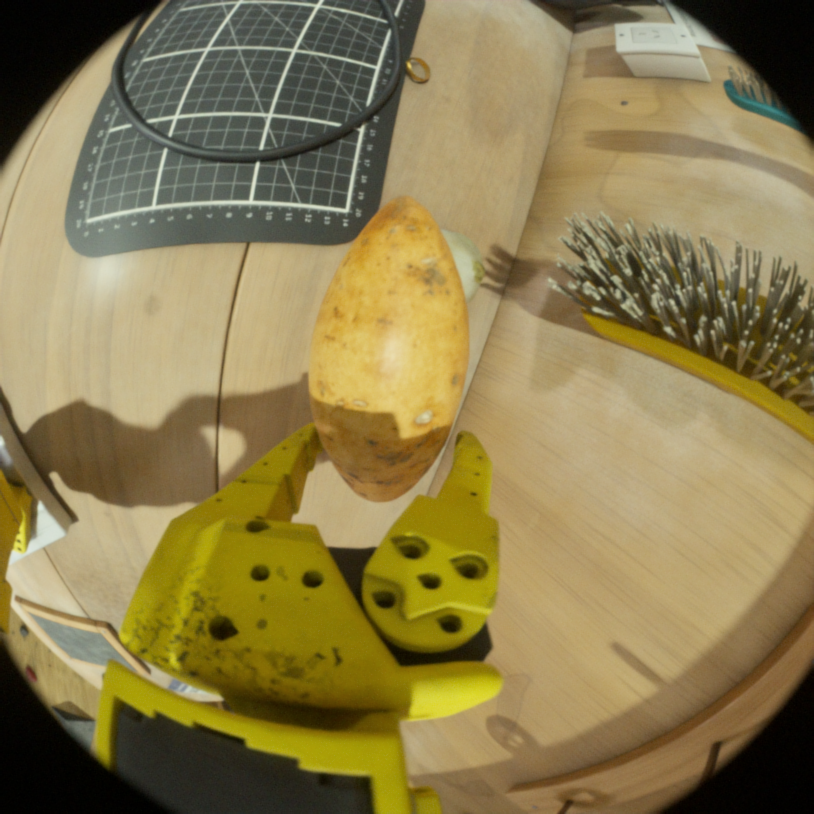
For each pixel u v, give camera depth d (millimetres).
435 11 71
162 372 116
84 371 87
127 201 68
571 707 116
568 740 101
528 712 140
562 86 146
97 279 76
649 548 116
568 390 171
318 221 127
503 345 215
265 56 60
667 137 90
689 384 110
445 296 70
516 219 192
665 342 88
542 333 189
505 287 216
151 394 116
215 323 124
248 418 154
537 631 160
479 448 102
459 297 74
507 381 210
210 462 150
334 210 128
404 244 67
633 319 89
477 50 103
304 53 69
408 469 95
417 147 133
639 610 110
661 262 64
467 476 86
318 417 83
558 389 177
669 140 90
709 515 92
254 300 131
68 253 58
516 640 171
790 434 57
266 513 61
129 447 116
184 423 133
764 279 65
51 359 70
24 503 51
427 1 62
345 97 96
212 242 104
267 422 162
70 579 94
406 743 245
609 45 81
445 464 255
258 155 91
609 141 129
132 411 112
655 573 109
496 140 152
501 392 214
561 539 162
